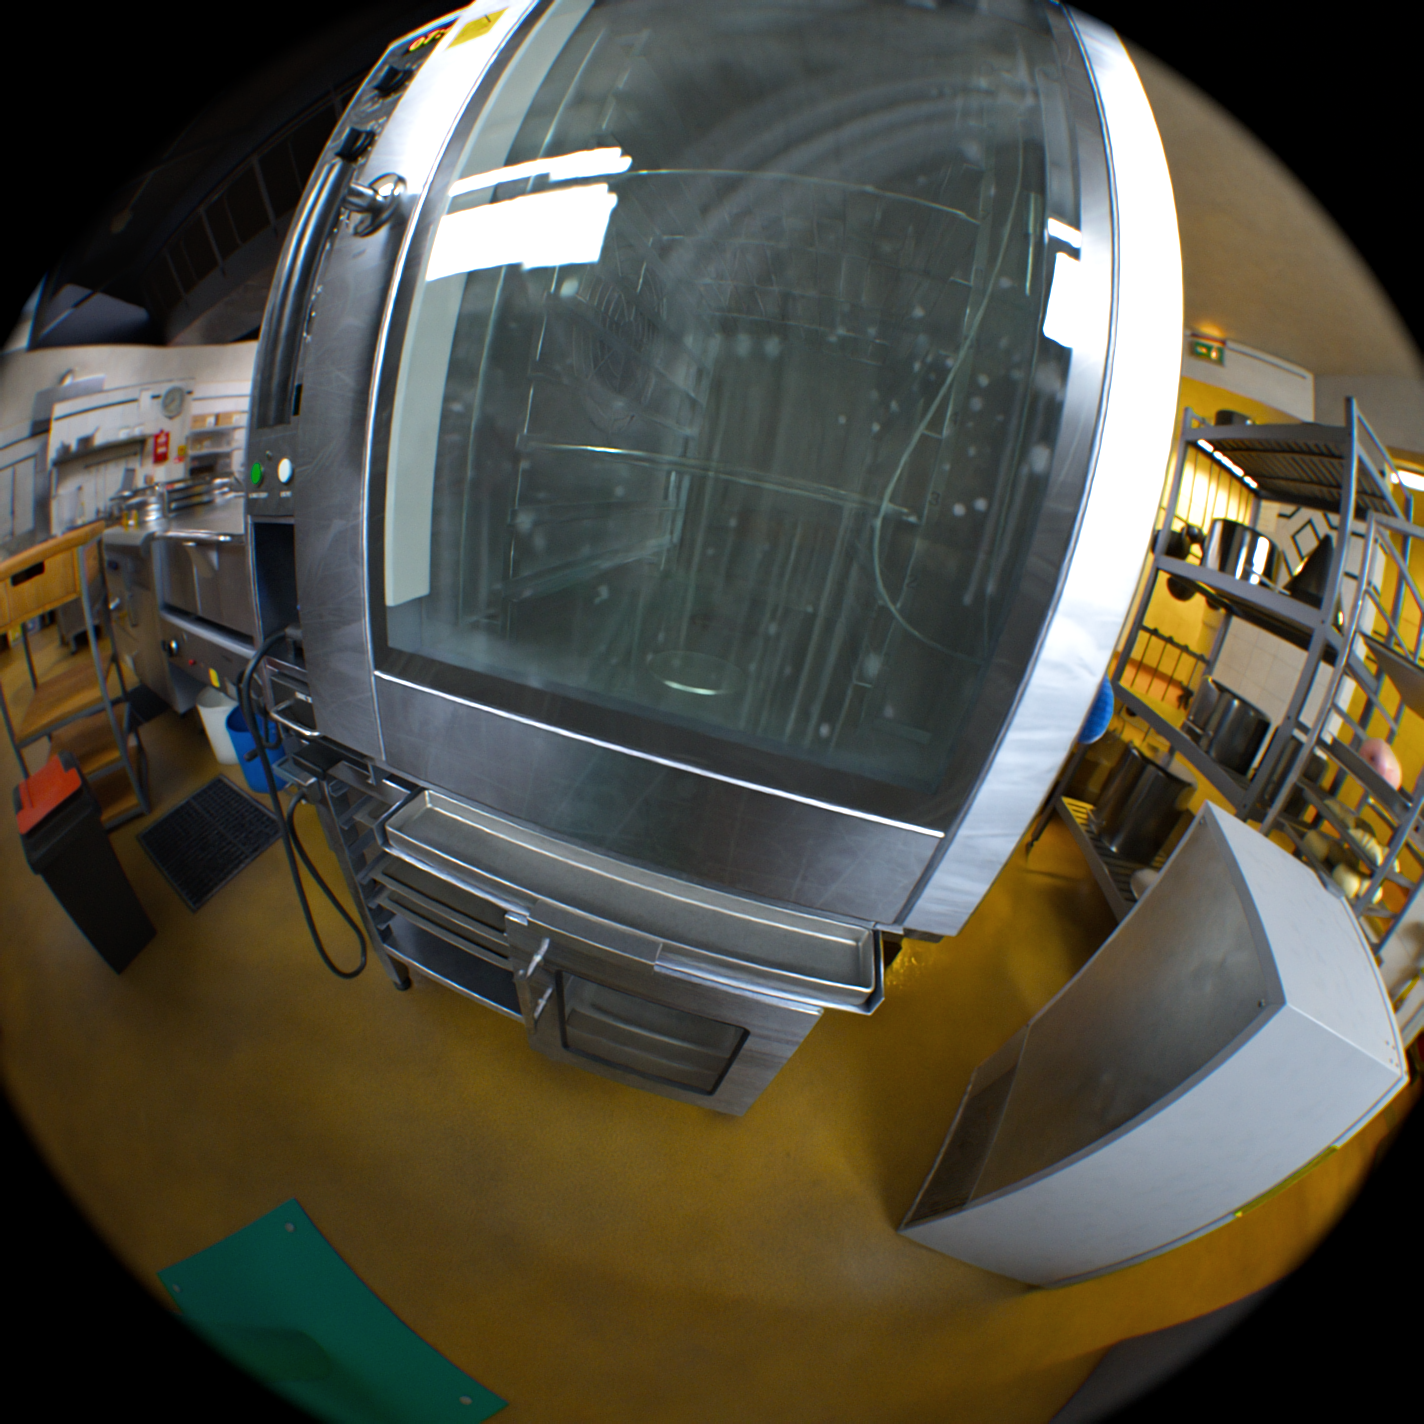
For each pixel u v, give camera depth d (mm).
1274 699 1451
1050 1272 334
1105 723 282
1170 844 1461
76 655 1369
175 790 1046
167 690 1100
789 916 458
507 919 568
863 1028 1027
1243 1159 148
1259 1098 161
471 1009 887
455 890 762
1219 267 629
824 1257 518
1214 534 930
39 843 268
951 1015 1071
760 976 397
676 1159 695
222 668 908
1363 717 492
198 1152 291
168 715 1340
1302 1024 143
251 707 445
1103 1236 275
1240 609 1130
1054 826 2014
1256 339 867
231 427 3282
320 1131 508
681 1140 734
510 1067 795
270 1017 659
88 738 734
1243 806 732
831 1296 438
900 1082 892
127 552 812
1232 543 856
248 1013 635
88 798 438
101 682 664
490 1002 752
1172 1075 273
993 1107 712
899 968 1209
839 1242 547
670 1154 703
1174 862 550
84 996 326
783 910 457
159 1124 268
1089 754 2086
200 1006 571
